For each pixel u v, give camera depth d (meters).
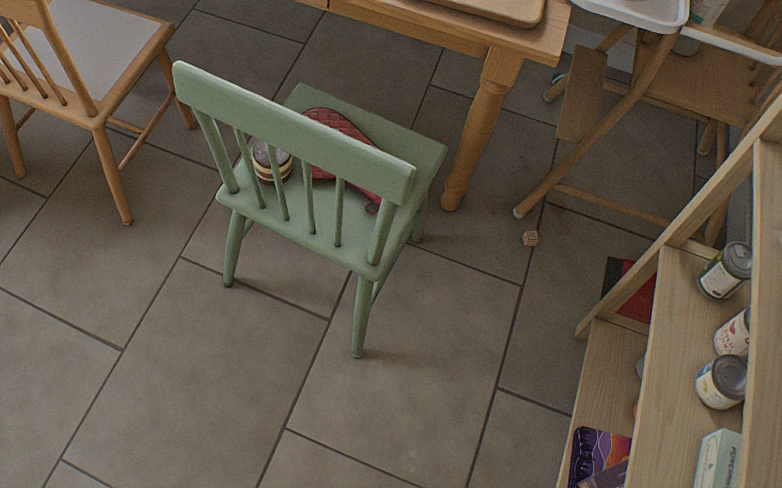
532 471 1.506
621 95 2.220
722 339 1.135
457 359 1.680
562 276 1.817
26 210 1.953
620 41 2.209
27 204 1.966
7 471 1.508
